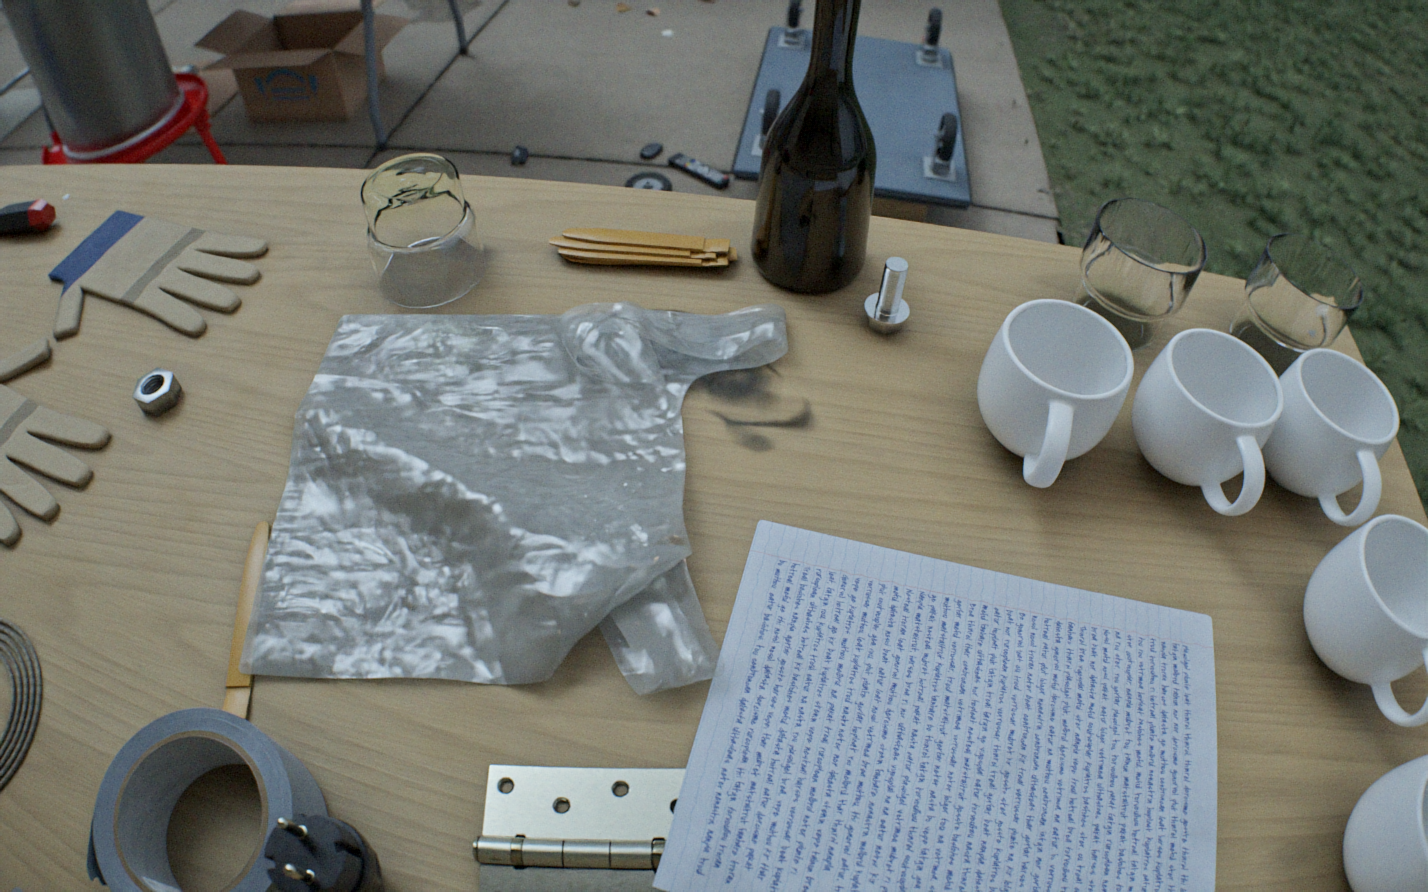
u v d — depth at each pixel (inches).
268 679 15.70
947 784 14.91
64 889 12.14
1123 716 15.73
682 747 15.37
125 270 23.73
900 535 18.62
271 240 25.03
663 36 109.26
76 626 15.97
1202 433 17.31
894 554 18.27
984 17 119.50
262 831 12.11
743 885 13.51
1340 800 14.16
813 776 15.03
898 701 16.04
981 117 97.86
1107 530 18.77
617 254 23.94
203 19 120.45
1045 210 85.48
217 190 27.00
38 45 58.62
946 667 16.52
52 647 15.54
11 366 20.83
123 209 26.45
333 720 15.26
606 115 94.67
